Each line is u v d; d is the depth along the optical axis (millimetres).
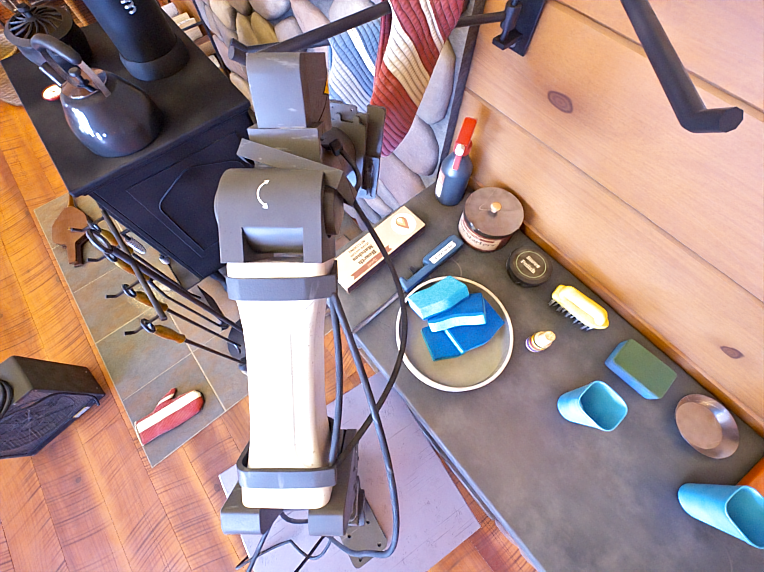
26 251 1585
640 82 420
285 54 211
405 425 670
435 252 713
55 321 1440
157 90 901
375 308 687
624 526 532
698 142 409
